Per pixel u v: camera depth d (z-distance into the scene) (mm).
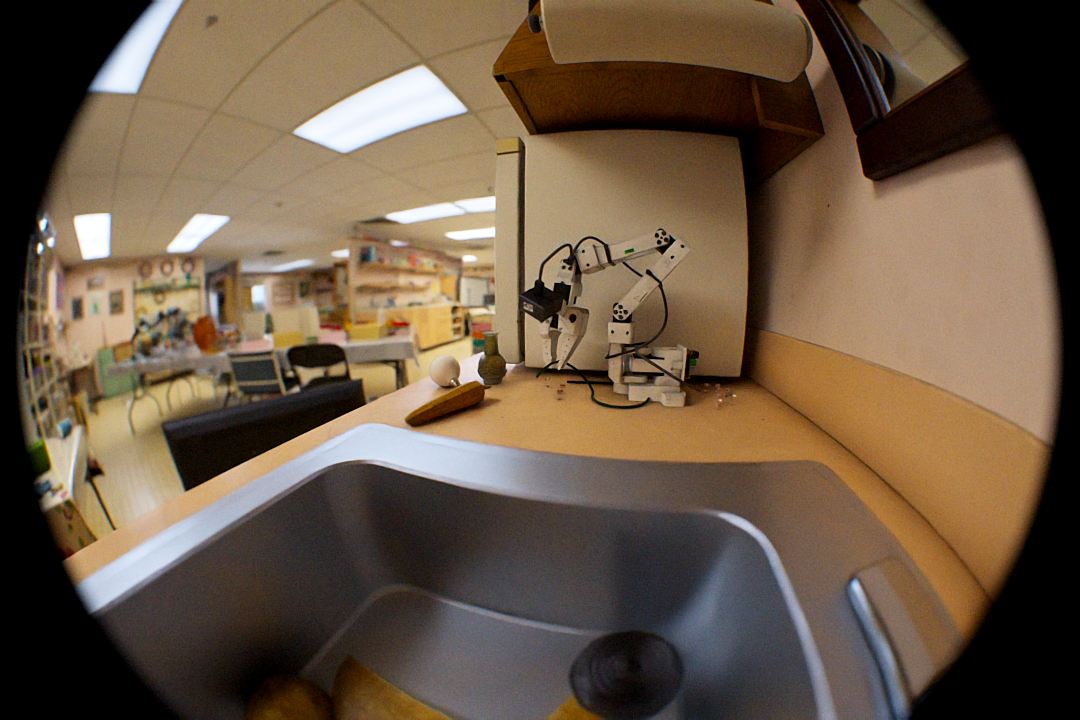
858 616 58
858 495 150
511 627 225
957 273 82
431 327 5703
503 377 550
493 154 2308
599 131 455
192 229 2253
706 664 131
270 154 1501
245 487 166
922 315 132
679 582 192
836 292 275
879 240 182
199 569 84
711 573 174
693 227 452
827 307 297
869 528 111
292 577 159
